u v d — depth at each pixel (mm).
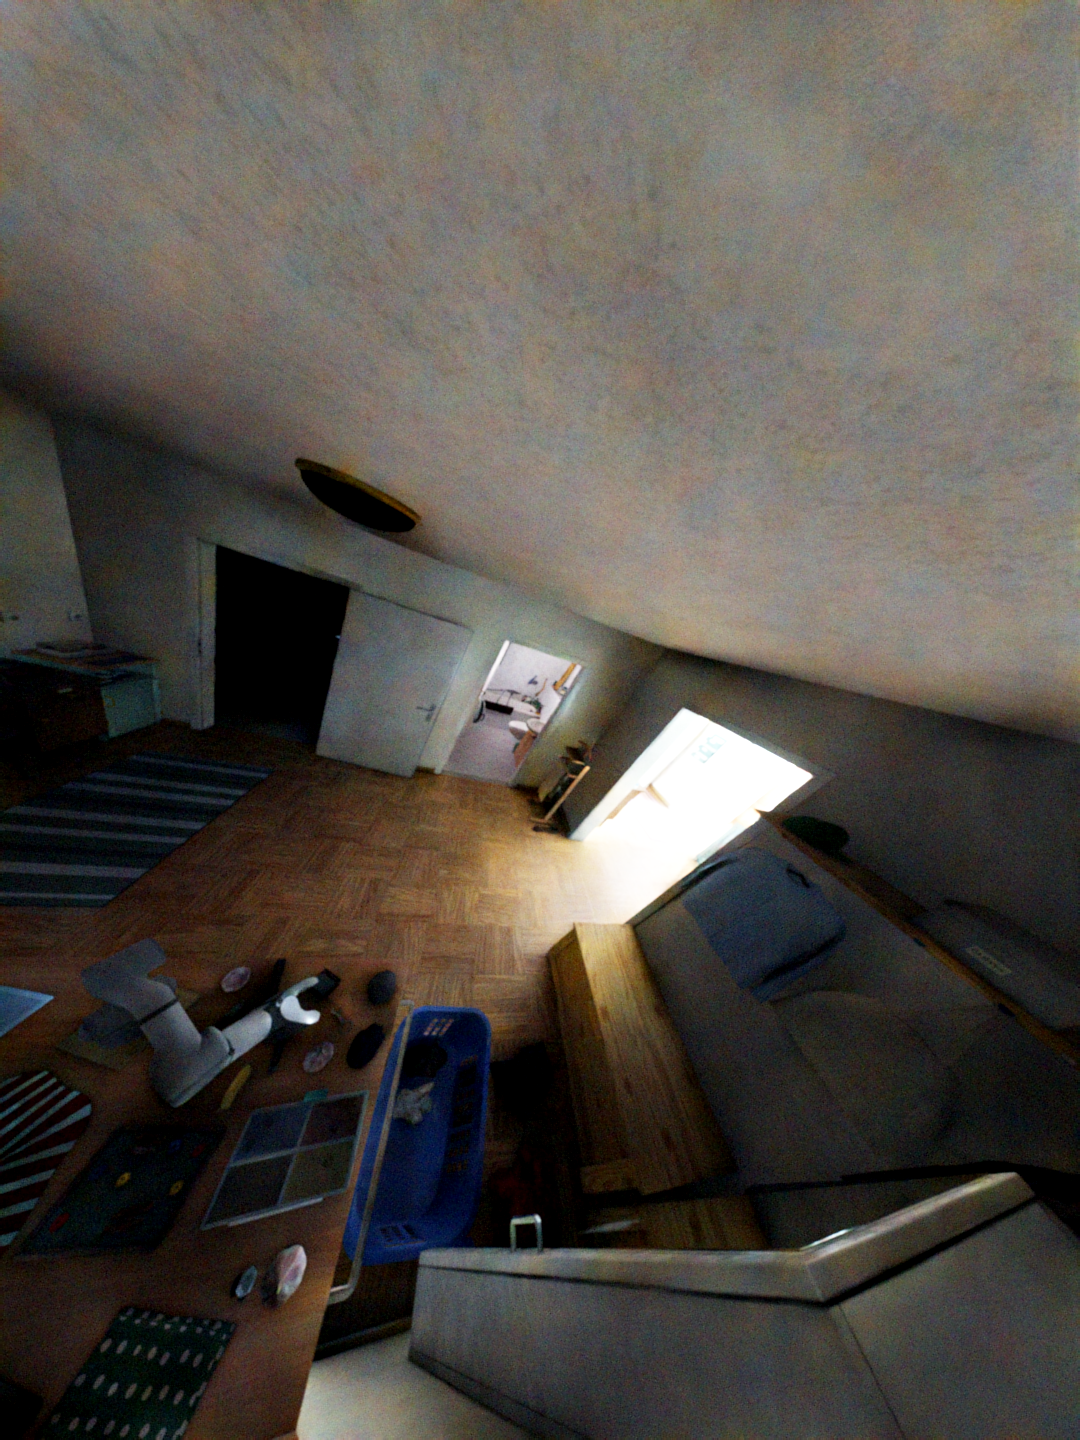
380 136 146
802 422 212
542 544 774
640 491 371
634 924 1903
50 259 333
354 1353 734
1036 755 889
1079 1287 309
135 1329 442
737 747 3930
